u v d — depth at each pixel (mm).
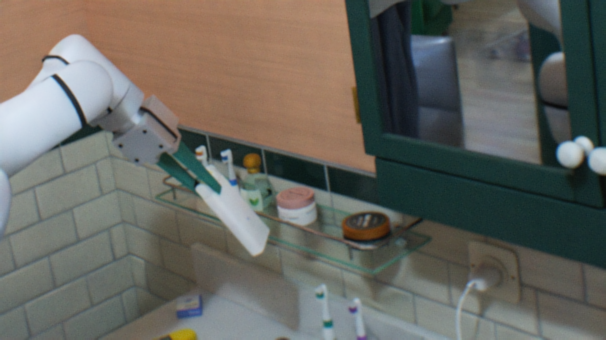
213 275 1993
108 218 2233
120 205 2249
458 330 1412
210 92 1903
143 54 2046
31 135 1242
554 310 1394
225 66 1848
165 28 1964
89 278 2212
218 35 1841
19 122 1241
